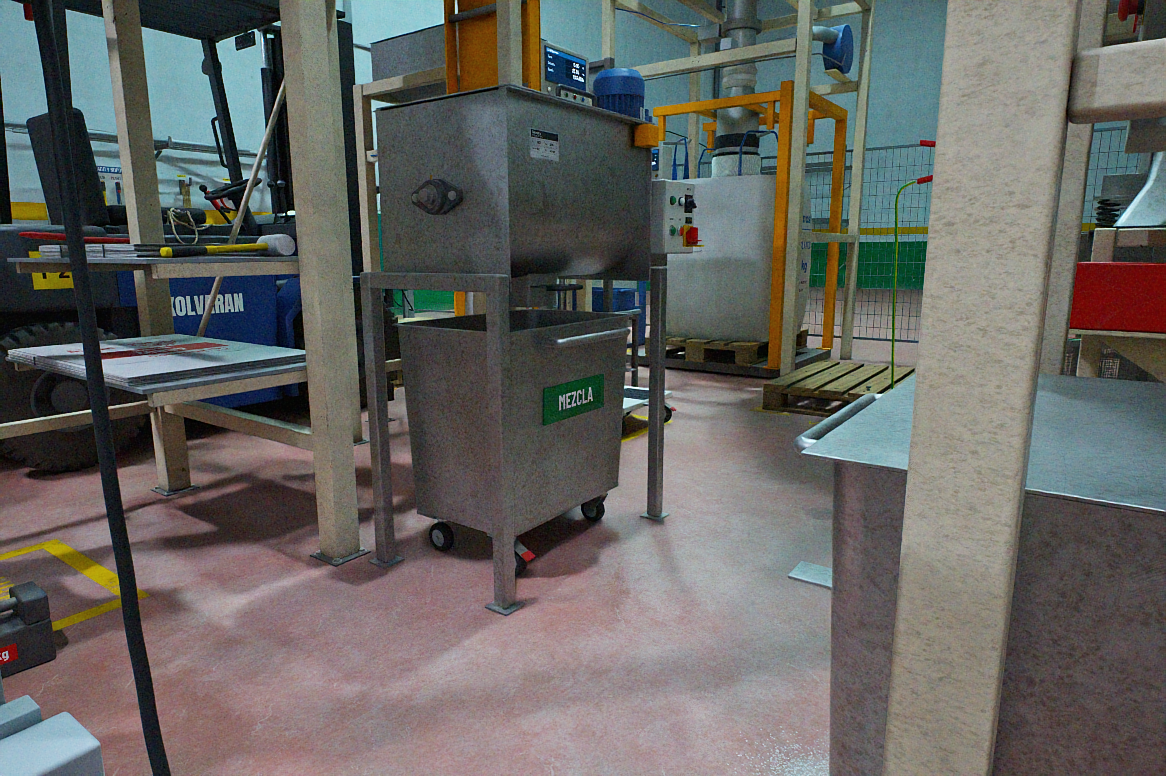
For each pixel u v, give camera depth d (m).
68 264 2.200
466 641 1.574
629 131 1.983
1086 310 1.629
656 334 2.180
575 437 1.997
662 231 2.148
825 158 15.620
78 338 2.773
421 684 1.419
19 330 2.690
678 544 2.086
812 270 16.155
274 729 1.287
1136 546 0.540
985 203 0.457
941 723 0.523
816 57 15.413
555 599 1.761
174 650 1.545
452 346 1.792
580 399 1.977
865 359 5.557
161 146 6.745
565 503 2.003
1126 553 0.544
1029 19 0.429
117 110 2.337
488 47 2.608
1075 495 0.545
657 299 2.159
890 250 15.126
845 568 0.684
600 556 2.007
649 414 2.239
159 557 2.018
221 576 1.897
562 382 1.908
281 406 3.987
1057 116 0.429
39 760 0.369
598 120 1.859
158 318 2.455
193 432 3.421
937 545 0.505
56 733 0.390
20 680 1.440
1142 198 1.652
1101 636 0.565
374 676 1.446
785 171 4.390
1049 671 0.591
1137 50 0.414
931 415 0.495
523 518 1.854
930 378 0.492
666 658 1.504
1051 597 0.580
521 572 1.872
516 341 1.729
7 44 6.019
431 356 1.846
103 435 0.344
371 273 1.804
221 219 7.636
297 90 1.763
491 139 1.587
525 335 1.753
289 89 1.781
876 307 10.484
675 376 4.859
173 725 1.300
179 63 7.133
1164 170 1.653
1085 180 1.074
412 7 9.378
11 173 6.133
